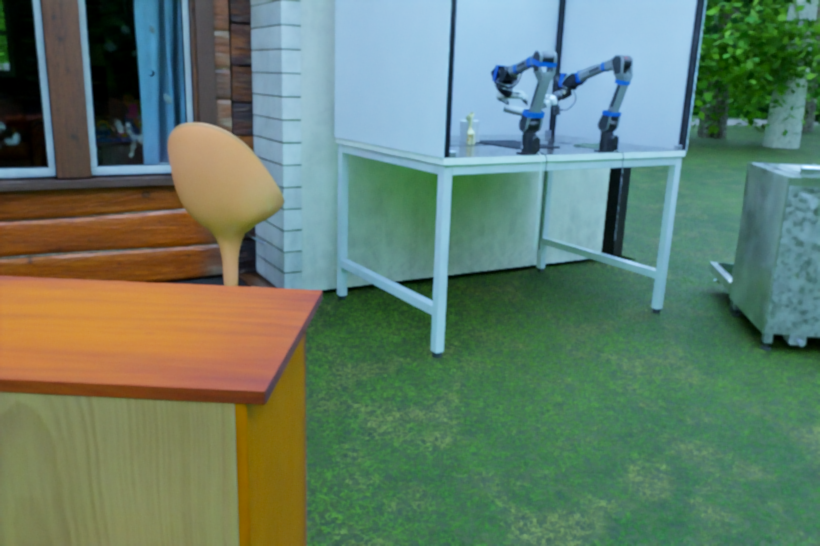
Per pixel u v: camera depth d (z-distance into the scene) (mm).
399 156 3168
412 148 3040
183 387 1003
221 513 1054
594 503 2063
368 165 3967
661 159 3545
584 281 4391
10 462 1046
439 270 2993
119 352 1118
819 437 2507
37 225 3682
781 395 2843
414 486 2117
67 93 3599
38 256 3727
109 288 1441
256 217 3100
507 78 3248
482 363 3058
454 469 2217
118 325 1236
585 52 4109
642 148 3649
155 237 3981
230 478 1038
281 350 1150
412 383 2832
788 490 2166
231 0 3875
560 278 4440
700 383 2931
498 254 4562
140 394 1008
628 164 3431
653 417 2614
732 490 2156
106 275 3905
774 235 3226
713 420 2607
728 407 2718
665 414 2641
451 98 2813
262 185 3029
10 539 1079
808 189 3105
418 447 2342
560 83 3539
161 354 1116
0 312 1279
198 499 1049
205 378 1035
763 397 2818
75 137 3664
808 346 3403
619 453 2349
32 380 1009
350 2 3365
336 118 3618
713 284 4427
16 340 1152
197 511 1055
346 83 3486
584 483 2165
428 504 2030
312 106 3729
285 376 1273
